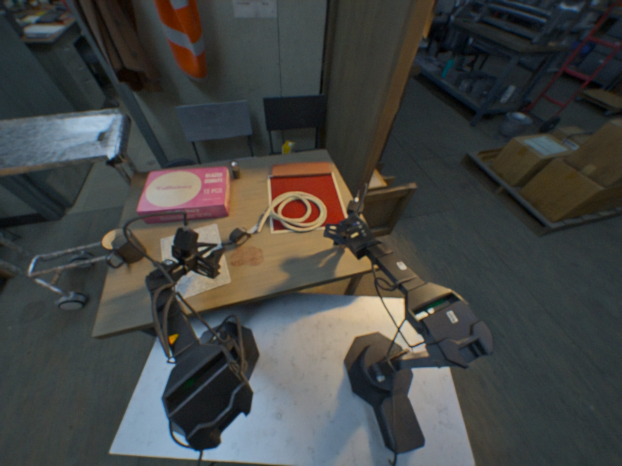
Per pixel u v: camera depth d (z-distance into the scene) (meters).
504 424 1.138
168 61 1.188
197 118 1.320
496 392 1.217
